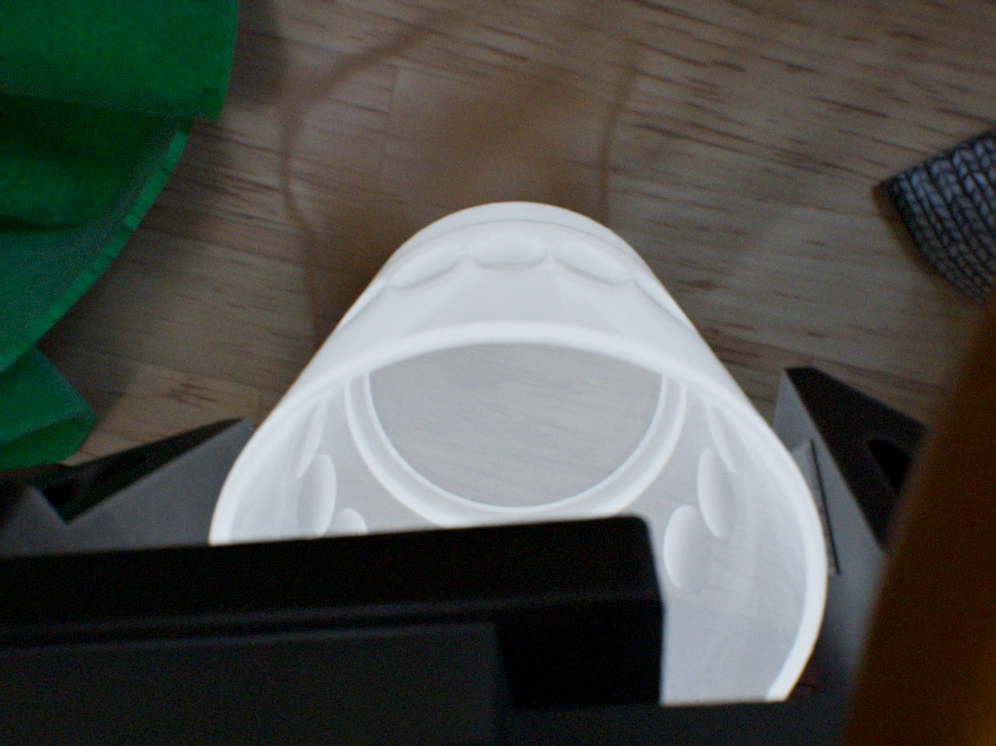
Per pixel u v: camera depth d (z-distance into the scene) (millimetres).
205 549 54
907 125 150
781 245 161
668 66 148
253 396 181
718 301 167
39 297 133
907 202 154
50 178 150
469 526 52
